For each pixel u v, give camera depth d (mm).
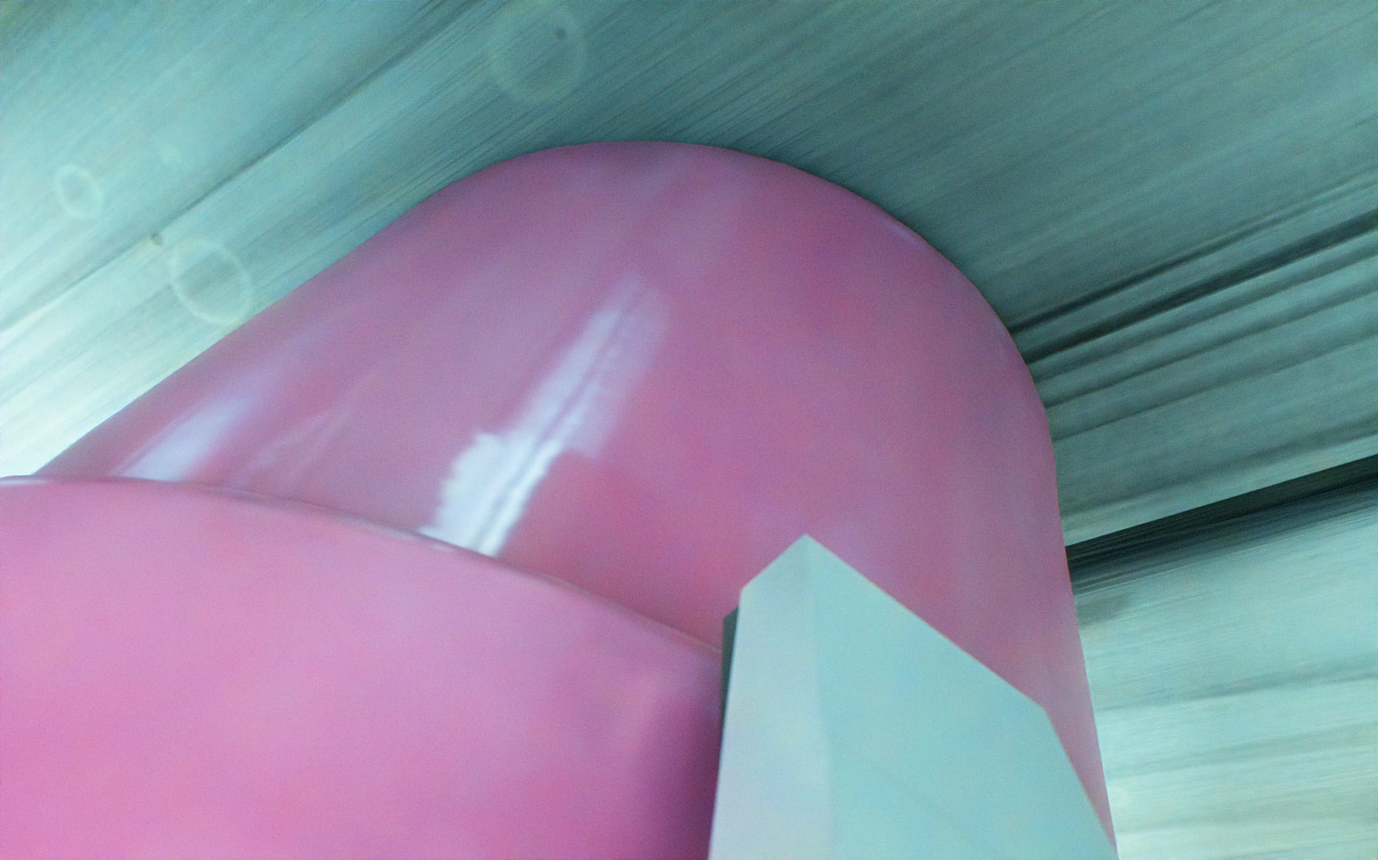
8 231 203
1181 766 190
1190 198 144
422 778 75
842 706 63
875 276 142
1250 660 176
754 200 146
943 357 139
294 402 115
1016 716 75
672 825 76
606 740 78
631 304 126
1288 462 158
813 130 152
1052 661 122
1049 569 133
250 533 86
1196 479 163
